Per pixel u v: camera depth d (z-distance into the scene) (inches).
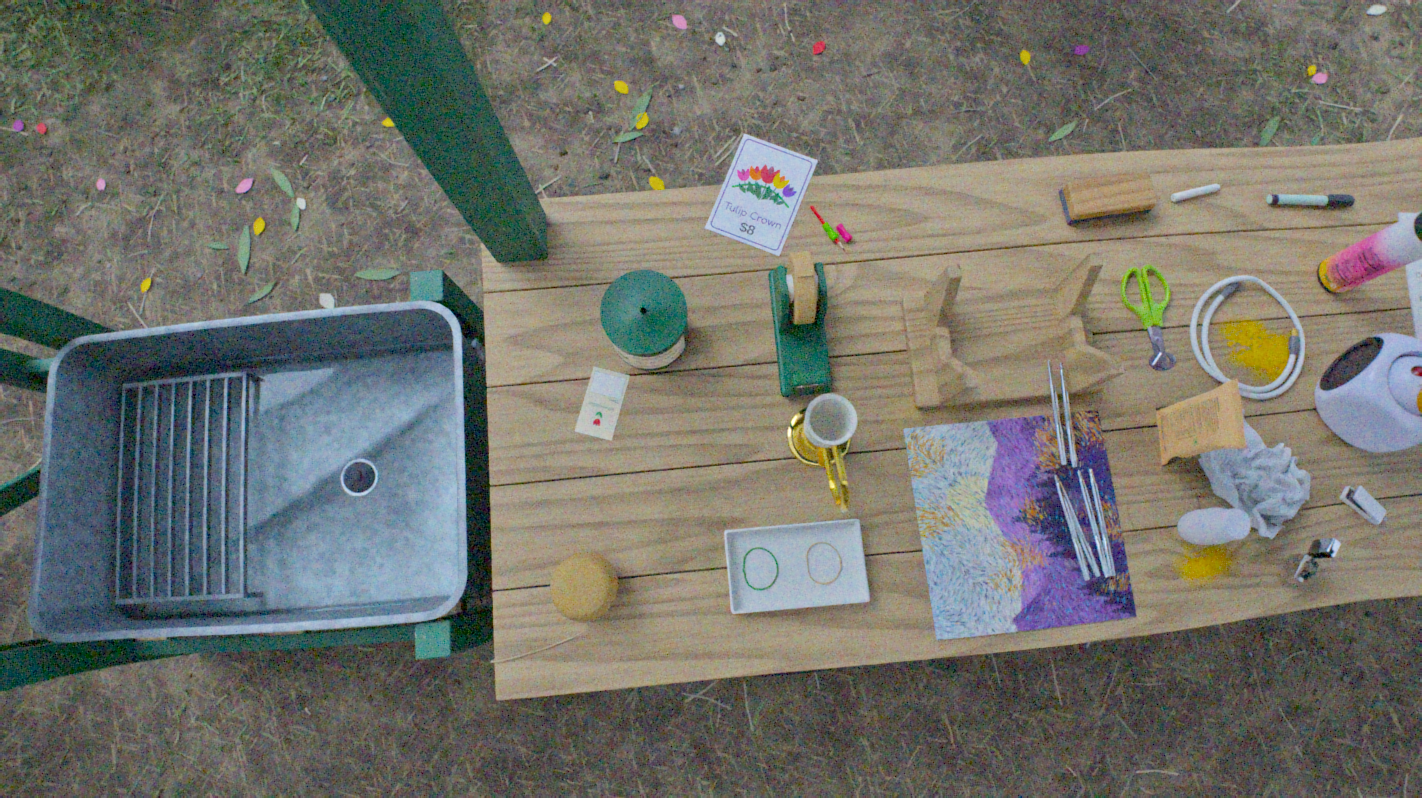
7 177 80.70
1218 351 40.69
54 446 43.64
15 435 75.11
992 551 38.50
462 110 27.64
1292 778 69.27
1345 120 82.65
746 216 42.02
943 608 37.96
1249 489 38.06
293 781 69.00
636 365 39.46
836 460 35.14
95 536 46.00
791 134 81.79
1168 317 41.04
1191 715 70.49
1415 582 38.32
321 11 21.76
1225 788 69.13
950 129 81.97
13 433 75.15
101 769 68.95
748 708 70.60
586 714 70.44
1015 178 42.55
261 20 84.39
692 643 37.69
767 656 37.59
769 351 40.58
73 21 84.53
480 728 70.15
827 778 69.47
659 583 38.23
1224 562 38.53
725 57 83.51
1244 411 39.33
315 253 78.97
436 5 25.17
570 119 82.01
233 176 80.67
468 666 71.20
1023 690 71.00
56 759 69.15
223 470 47.79
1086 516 38.86
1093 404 40.10
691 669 37.46
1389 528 38.86
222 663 71.01
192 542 47.32
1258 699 70.71
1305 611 72.31
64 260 78.85
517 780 69.30
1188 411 36.12
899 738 70.16
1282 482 37.81
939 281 37.67
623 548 38.55
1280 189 42.60
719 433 39.71
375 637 49.08
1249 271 41.59
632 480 39.22
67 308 77.80
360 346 50.05
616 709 70.53
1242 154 42.99
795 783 69.38
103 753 69.22
